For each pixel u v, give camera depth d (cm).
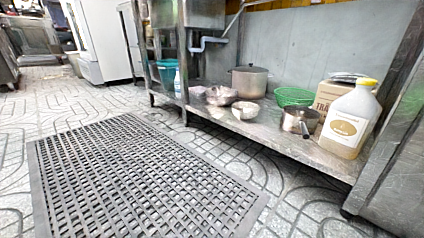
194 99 109.1
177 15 79.4
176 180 66.3
